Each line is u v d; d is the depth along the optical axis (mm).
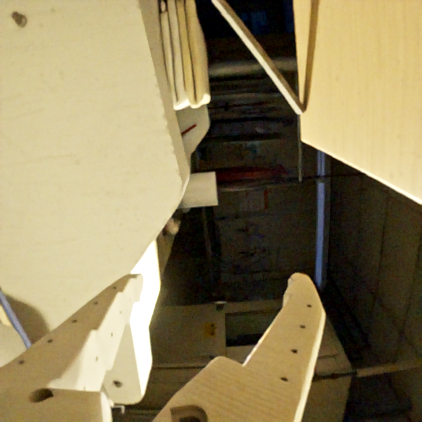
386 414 2491
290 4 5283
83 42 374
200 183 1396
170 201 448
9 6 356
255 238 4611
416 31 103
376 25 131
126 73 388
